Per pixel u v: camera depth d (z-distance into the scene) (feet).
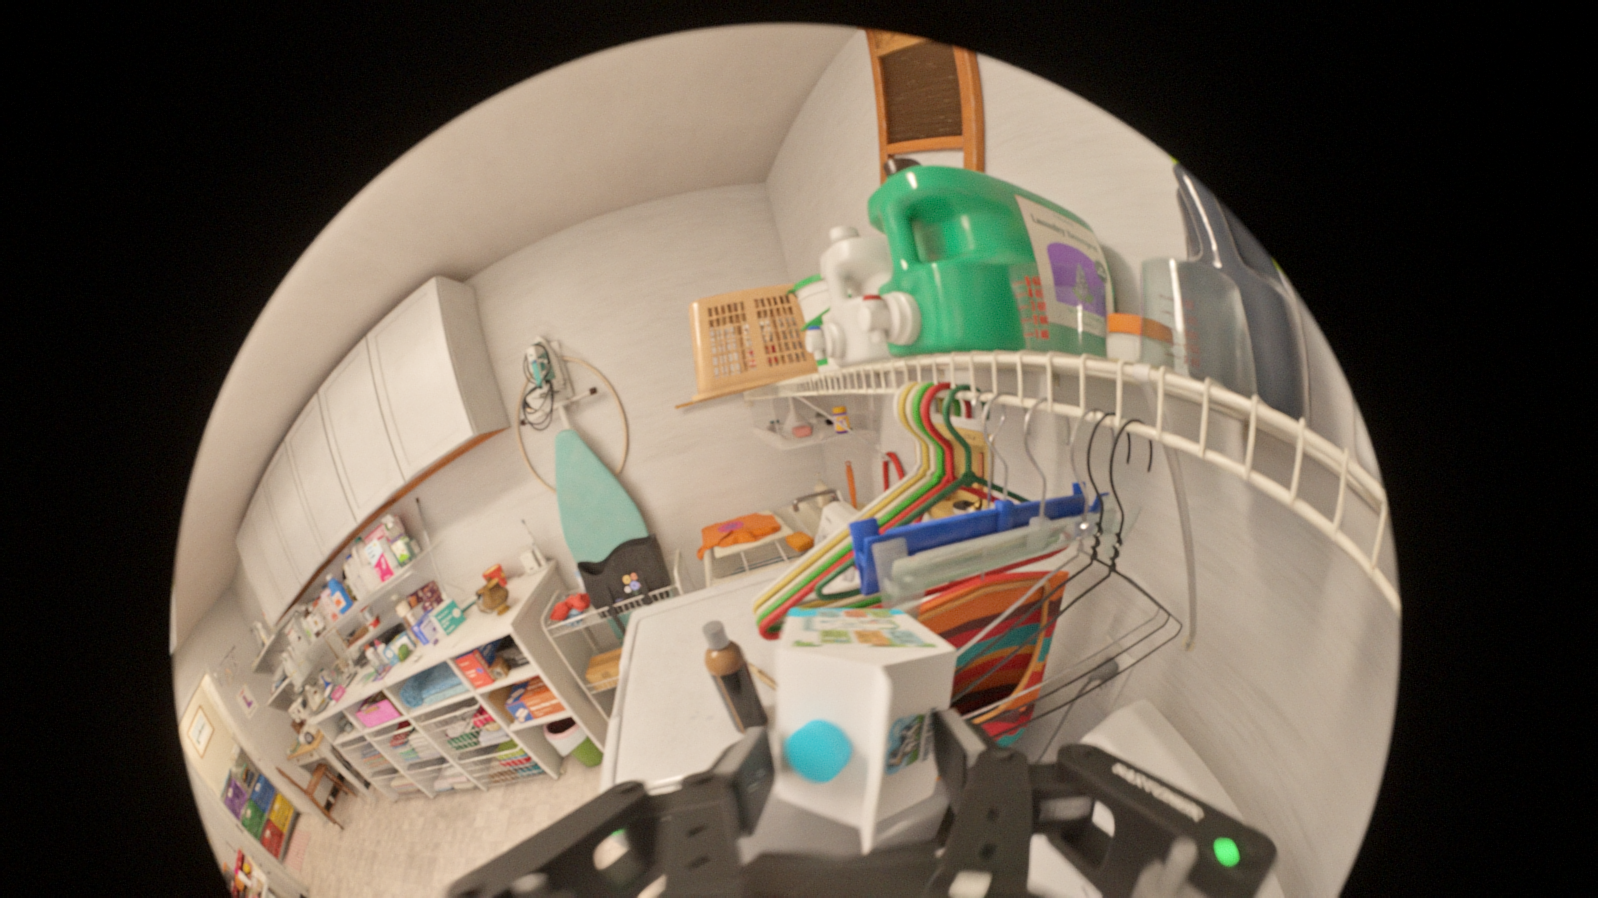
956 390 0.740
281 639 3.299
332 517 2.479
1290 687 0.401
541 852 0.175
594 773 5.460
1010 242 0.496
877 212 0.616
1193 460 0.687
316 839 3.472
